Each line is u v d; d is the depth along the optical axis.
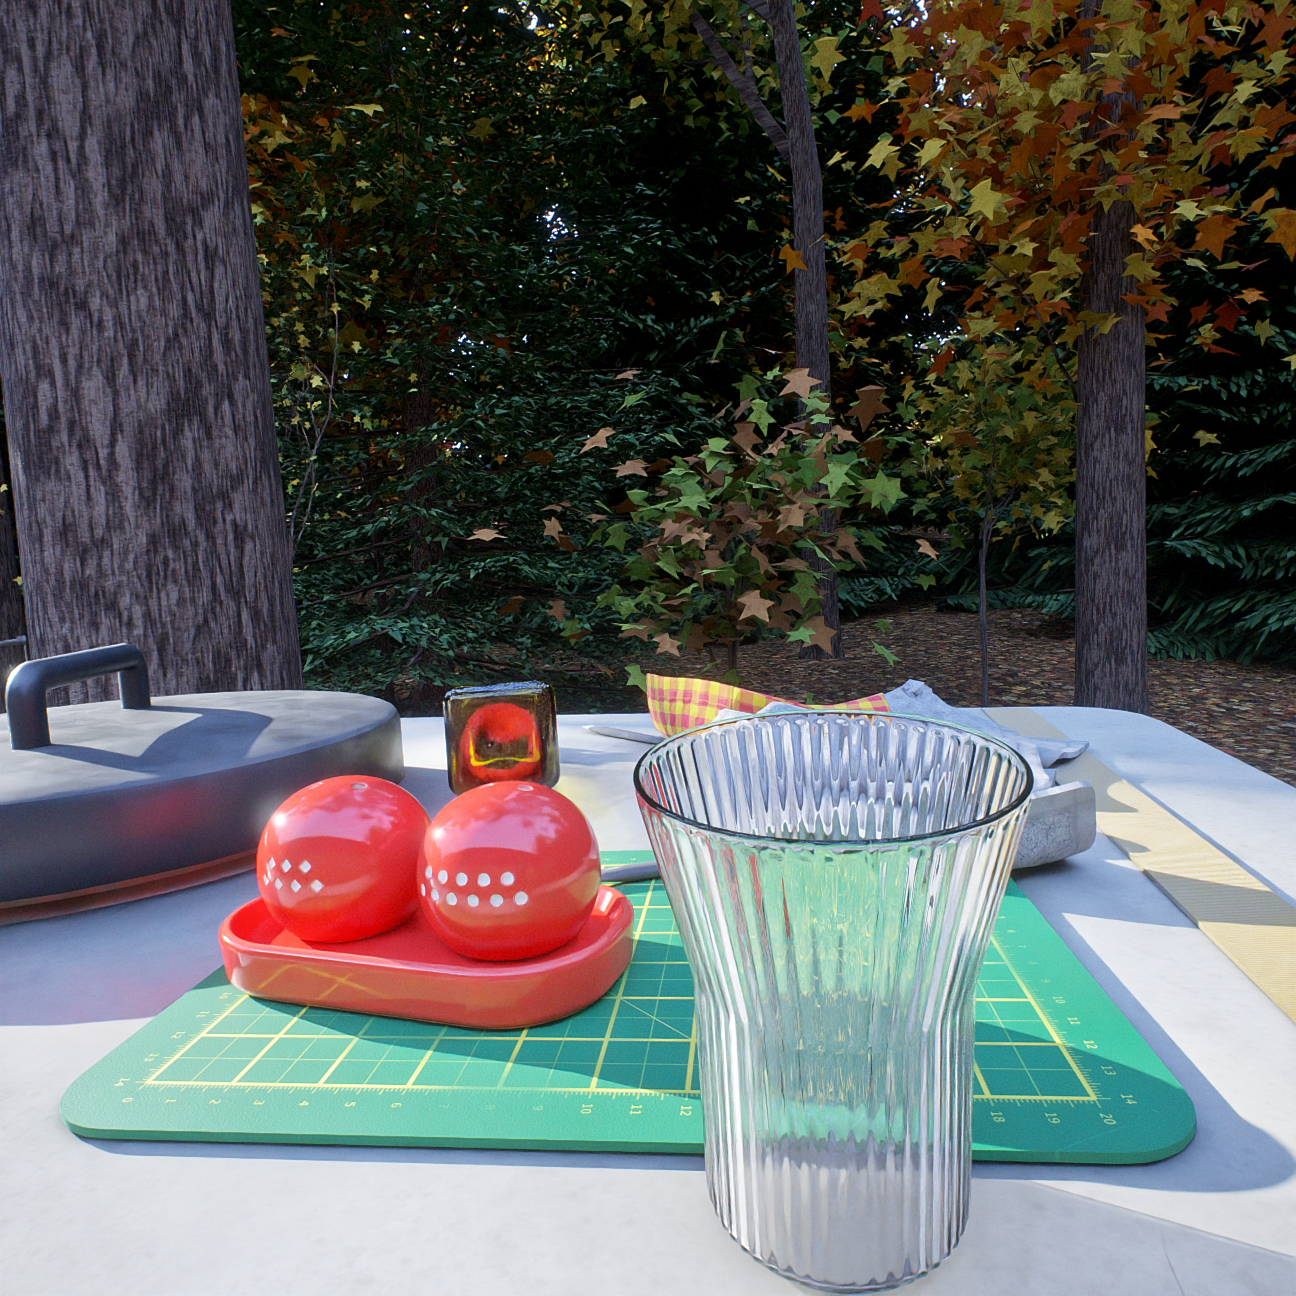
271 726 0.522
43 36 1.644
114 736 0.500
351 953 0.302
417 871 0.295
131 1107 0.242
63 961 0.350
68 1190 0.216
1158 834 0.426
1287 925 0.321
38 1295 0.184
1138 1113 0.218
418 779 0.630
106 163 1.683
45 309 1.678
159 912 0.398
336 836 0.301
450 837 0.285
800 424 4.557
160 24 1.740
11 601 4.236
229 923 0.317
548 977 0.270
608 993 0.293
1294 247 3.657
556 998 0.272
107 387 1.702
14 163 1.657
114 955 0.353
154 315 1.734
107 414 1.705
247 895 0.414
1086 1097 0.226
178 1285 0.185
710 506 5.103
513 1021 0.270
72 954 0.357
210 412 1.823
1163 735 0.649
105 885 0.418
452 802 0.302
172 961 0.345
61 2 1.648
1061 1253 0.181
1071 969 0.293
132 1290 0.184
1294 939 0.310
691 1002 0.284
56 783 0.407
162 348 1.745
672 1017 0.276
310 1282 0.184
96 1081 0.256
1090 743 0.635
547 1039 0.266
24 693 0.473
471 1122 0.228
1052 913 0.348
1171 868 0.382
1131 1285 0.173
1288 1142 0.211
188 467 1.785
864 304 4.594
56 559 1.719
